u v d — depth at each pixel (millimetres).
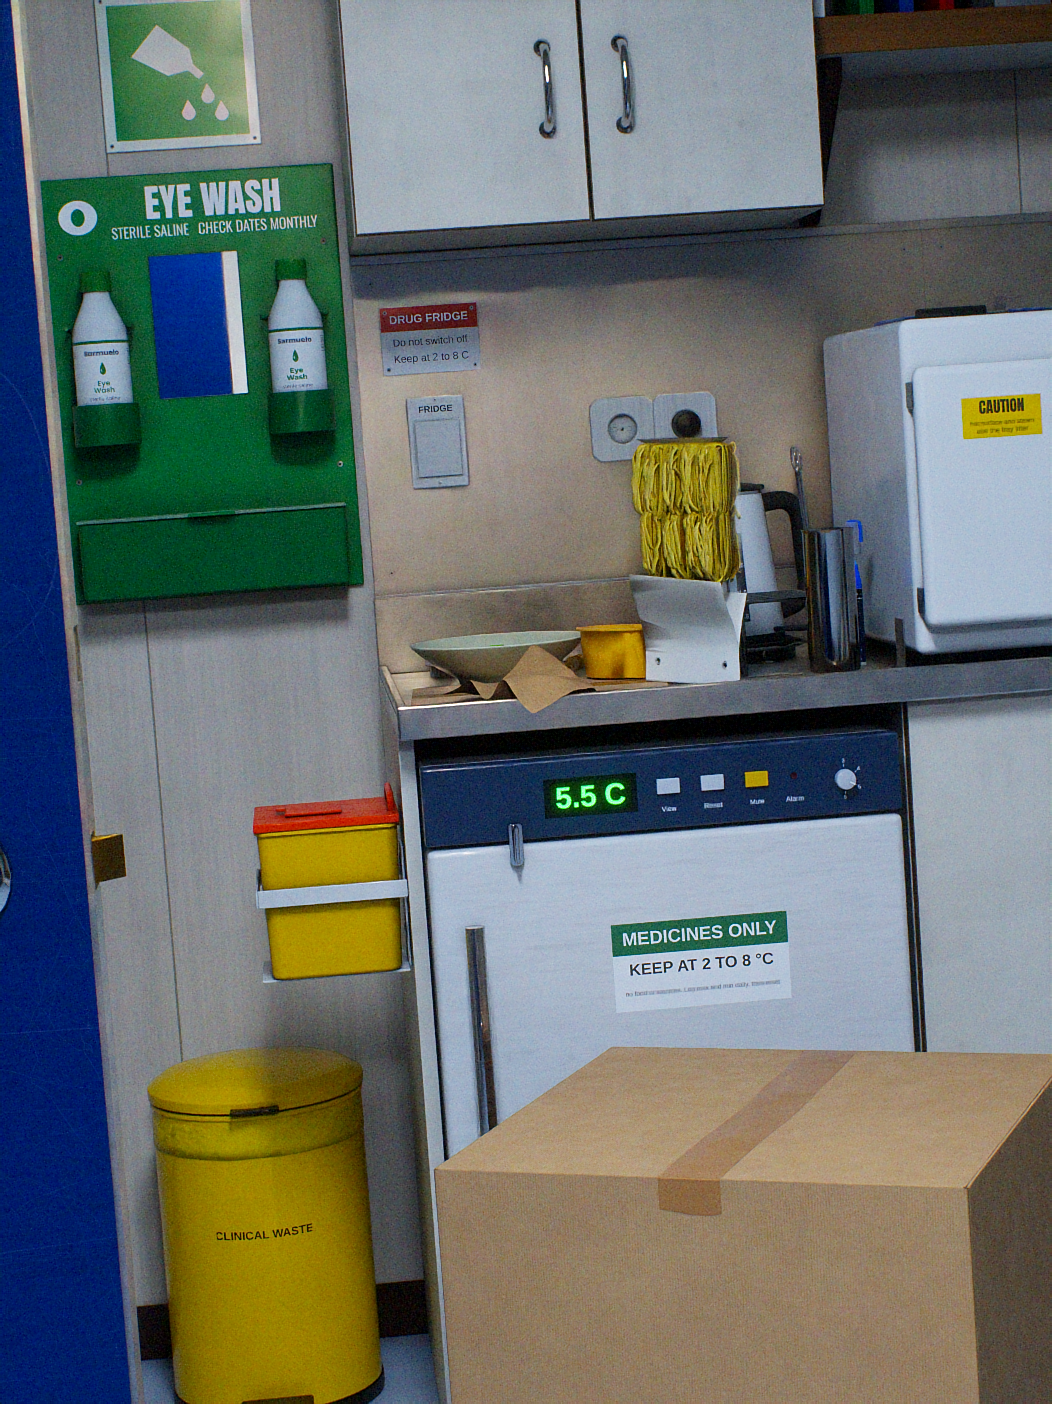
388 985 3719
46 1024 1262
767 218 3484
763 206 3348
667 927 3119
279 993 3707
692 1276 2533
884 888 3137
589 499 3680
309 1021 3714
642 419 3665
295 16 3593
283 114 3603
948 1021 3180
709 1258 2525
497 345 3651
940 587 3097
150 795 3668
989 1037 3186
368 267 3627
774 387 3688
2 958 1257
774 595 3339
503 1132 2734
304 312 3542
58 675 1248
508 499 3671
